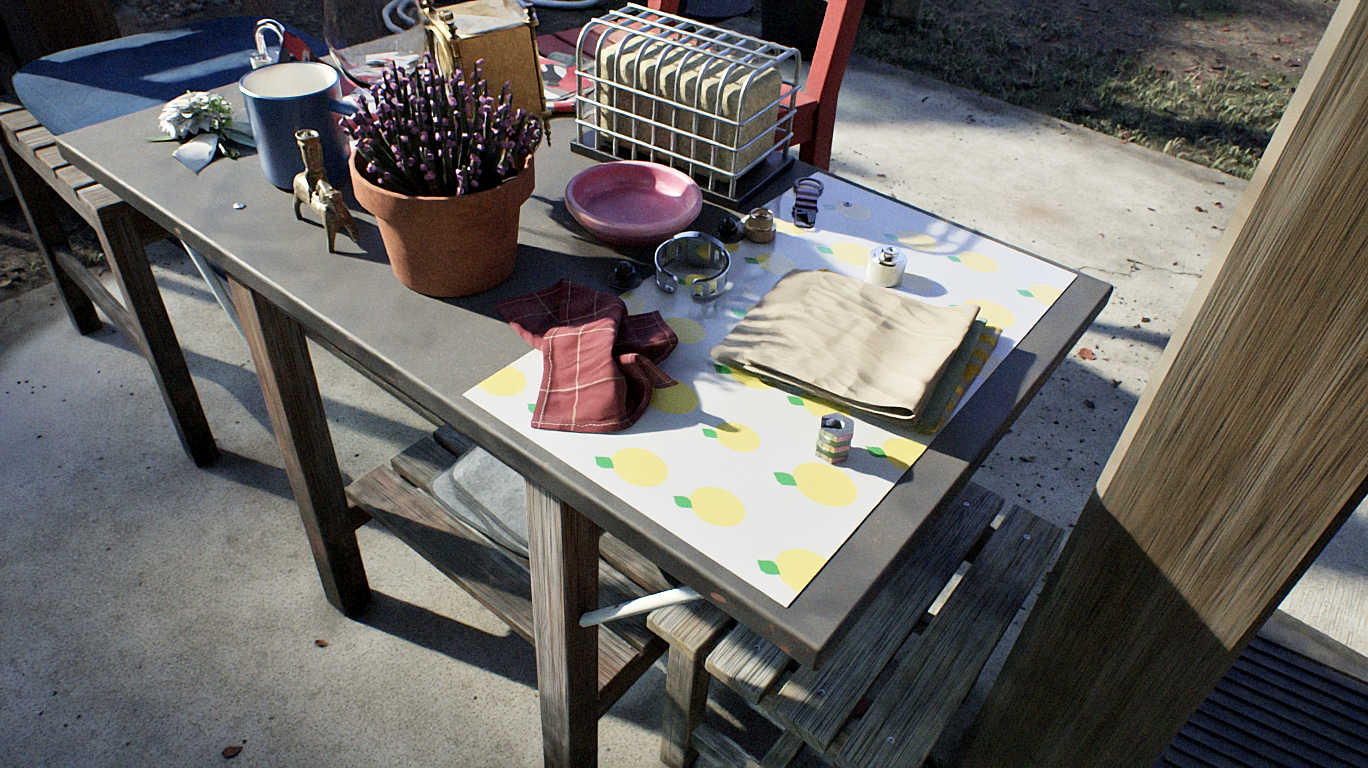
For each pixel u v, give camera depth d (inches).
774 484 23.70
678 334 28.33
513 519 42.35
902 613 34.84
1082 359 67.03
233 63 50.69
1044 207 84.56
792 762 39.12
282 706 42.54
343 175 34.02
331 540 42.91
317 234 31.43
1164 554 26.20
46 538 48.96
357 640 45.46
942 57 113.28
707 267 31.20
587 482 23.39
